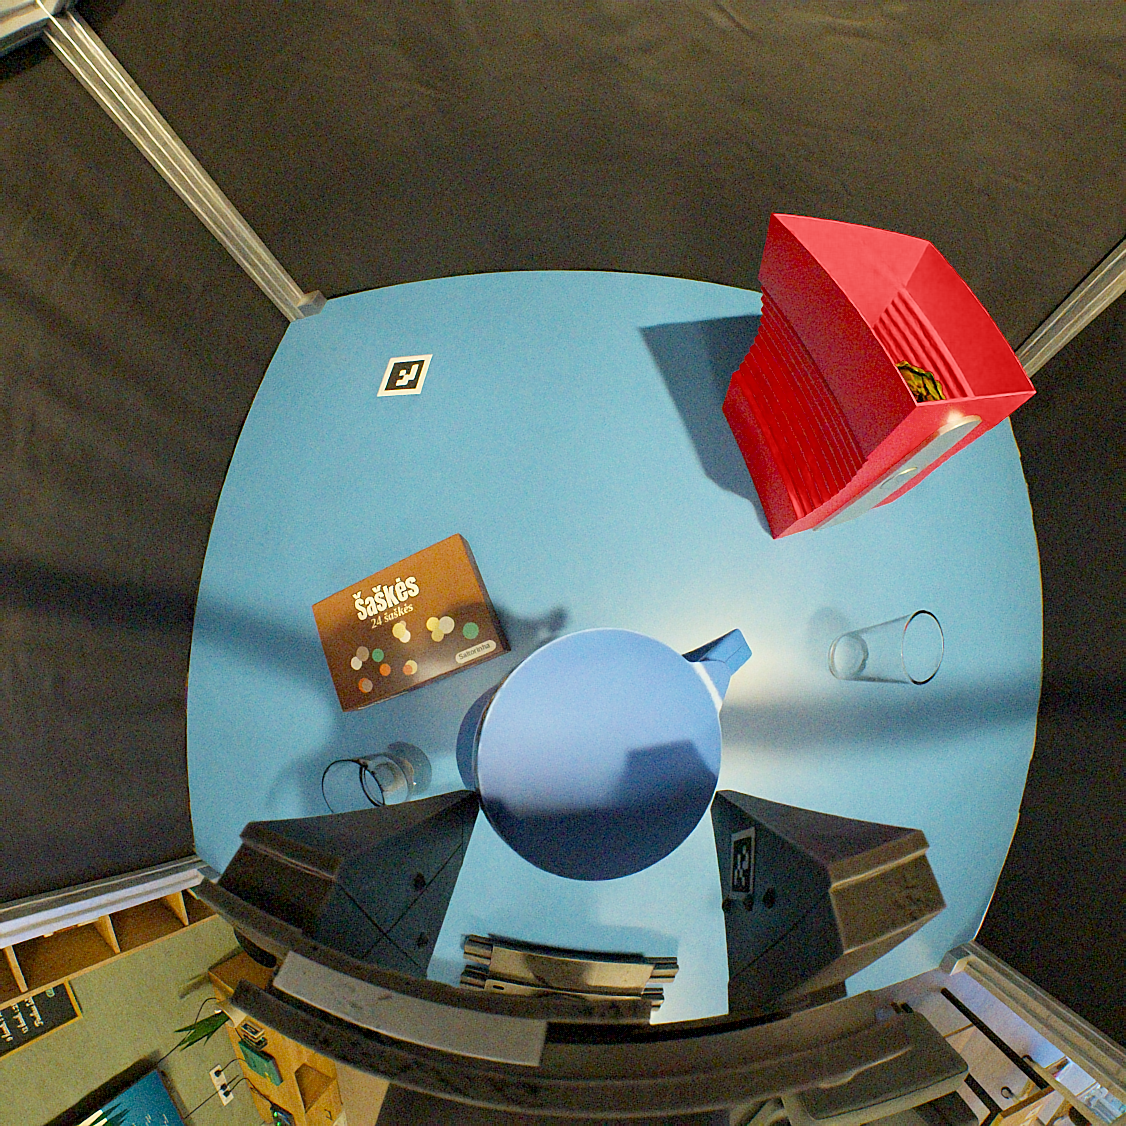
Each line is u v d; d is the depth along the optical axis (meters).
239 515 0.584
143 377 0.391
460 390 0.555
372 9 0.124
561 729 0.129
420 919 0.084
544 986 0.328
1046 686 0.273
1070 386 0.200
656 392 0.508
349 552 0.530
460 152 0.367
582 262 0.567
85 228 0.177
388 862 0.076
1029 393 0.136
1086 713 0.166
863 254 0.222
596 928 0.376
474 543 0.504
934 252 0.180
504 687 0.131
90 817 0.277
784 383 0.340
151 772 0.428
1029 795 0.234
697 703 0.143
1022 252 0.153
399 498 0.534
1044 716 0.258
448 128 0.323
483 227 0.512
